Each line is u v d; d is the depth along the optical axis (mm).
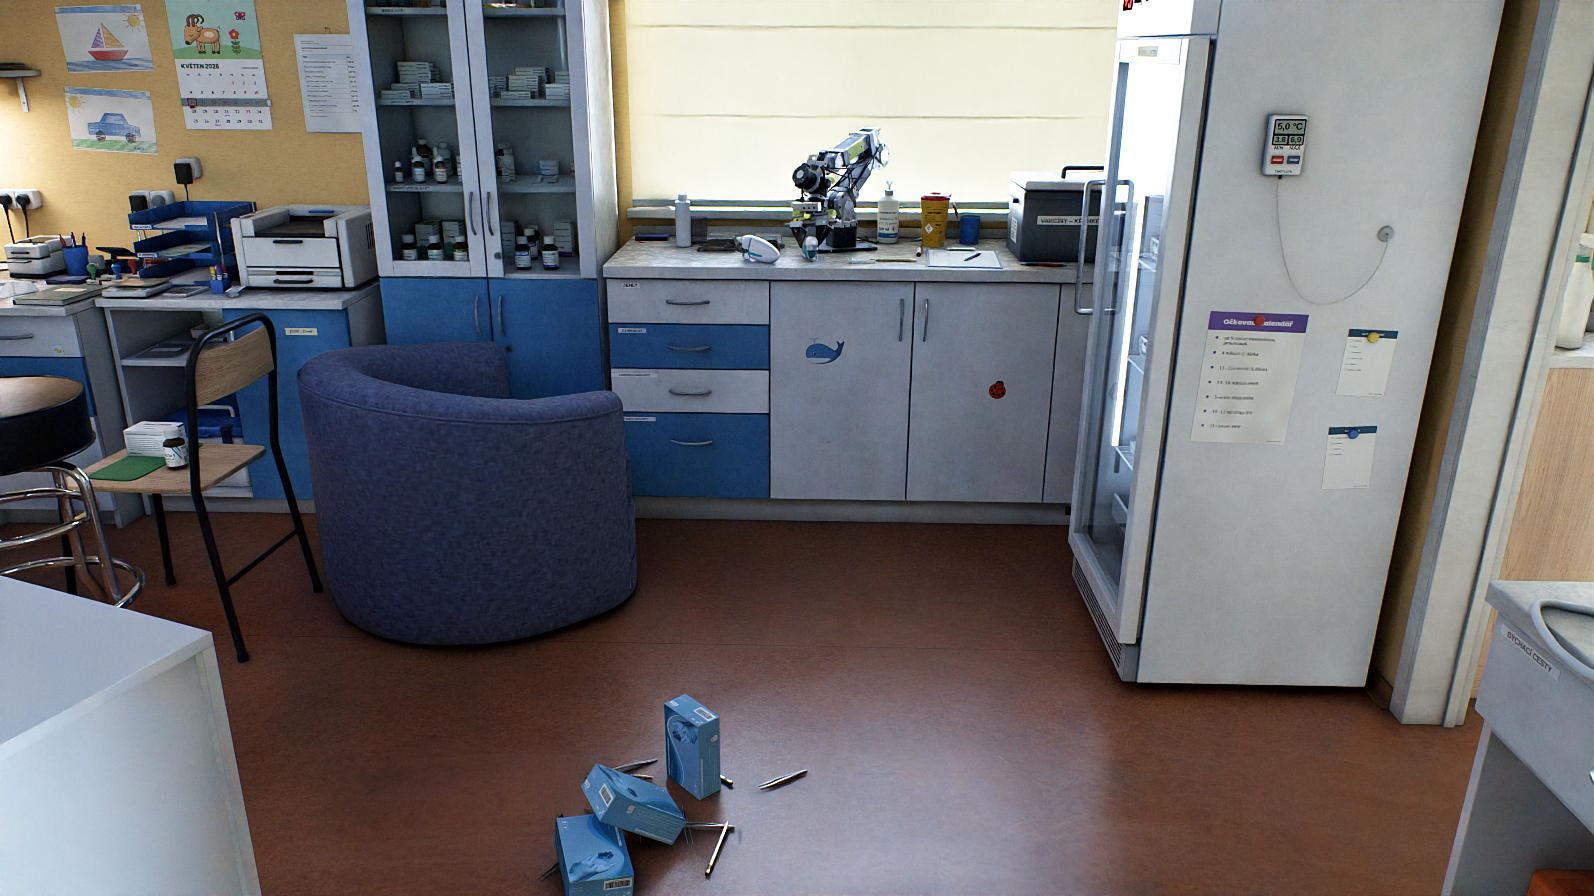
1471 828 1498
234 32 3754
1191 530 2592
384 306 3600
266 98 3823
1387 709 2681
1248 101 2273
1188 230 2375
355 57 3346
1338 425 2497
